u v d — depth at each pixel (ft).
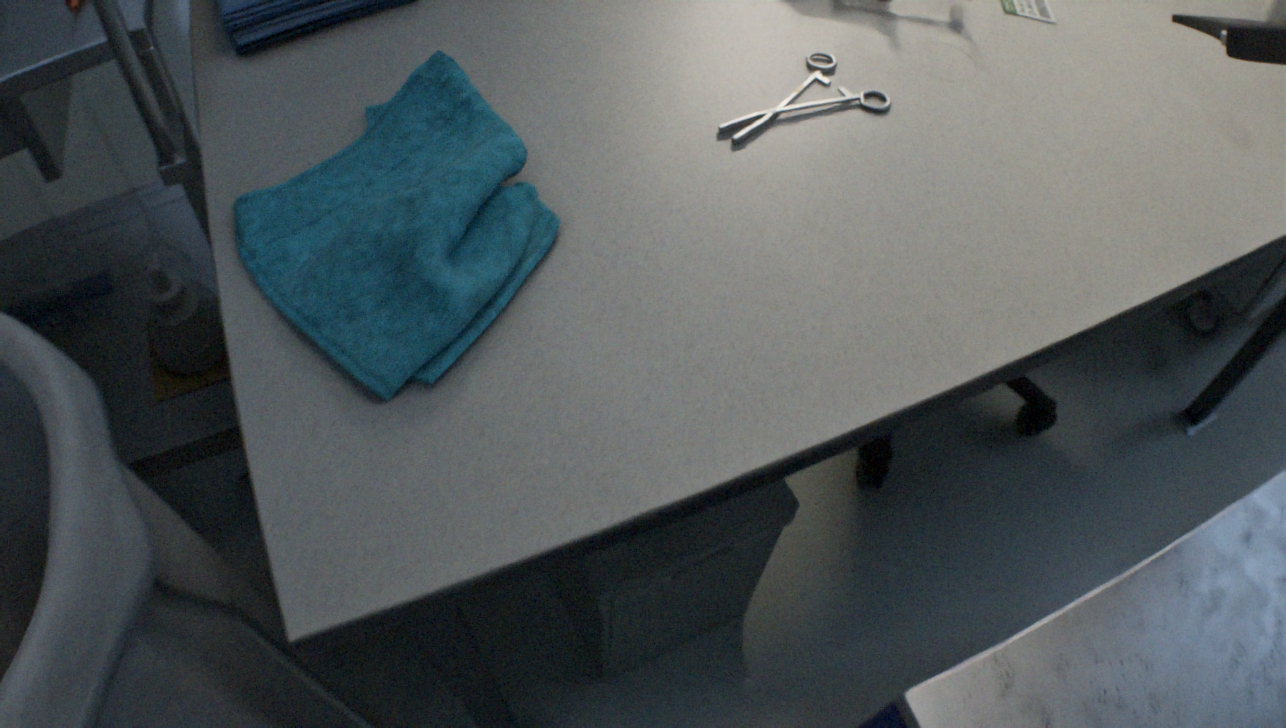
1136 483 4.182
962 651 3.672
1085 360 4.654
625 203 1.806
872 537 4.010
